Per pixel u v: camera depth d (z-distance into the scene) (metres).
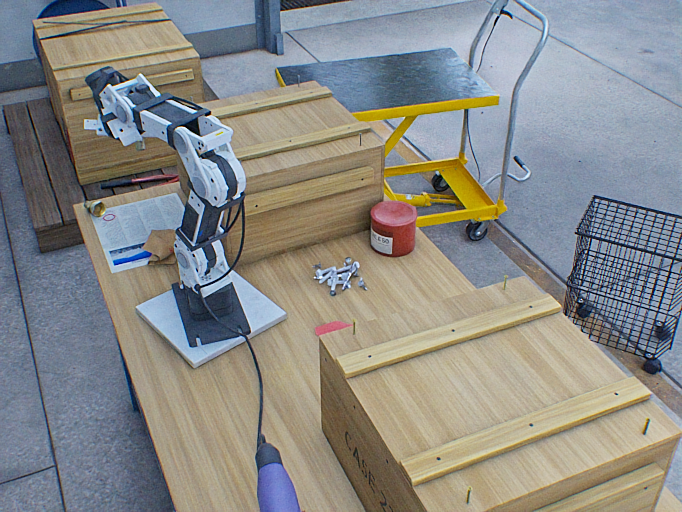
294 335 1.643
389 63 3.009
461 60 3.027
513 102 2.839
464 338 1.283
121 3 4.332
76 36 3.370
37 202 3.182
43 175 3.354
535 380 1.216
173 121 1.423
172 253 1.864
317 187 1.787
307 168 1.774
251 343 1.624
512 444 1.101
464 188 3.283
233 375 1.549
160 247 1.837
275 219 1.811
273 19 4.632
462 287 1.768
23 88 4.358
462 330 1.292
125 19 3.535
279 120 1.935
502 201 3.081
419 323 1.325
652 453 1.130
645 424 1.119
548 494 1.073
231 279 1.637
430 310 1.352
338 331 1.310
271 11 4.601
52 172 3.374
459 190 3.270
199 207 1.461
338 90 2.814
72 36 3.371
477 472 1.077
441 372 1.232
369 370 1.232
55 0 4.184
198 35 4.611
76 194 3.229
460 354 1.264
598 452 1.103
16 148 3.549
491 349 1.273
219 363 1.577
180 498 1.318
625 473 1.130
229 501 1.312
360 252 1.878
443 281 1.786
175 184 2.135
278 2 4.589
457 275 1.804
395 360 1.244
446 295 1.746
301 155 1.793
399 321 1.329
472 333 1.287
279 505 1.070
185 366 1.570
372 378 1.222
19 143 3.587
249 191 1.739
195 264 1.573
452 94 2.781
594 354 1.262
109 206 2.048
